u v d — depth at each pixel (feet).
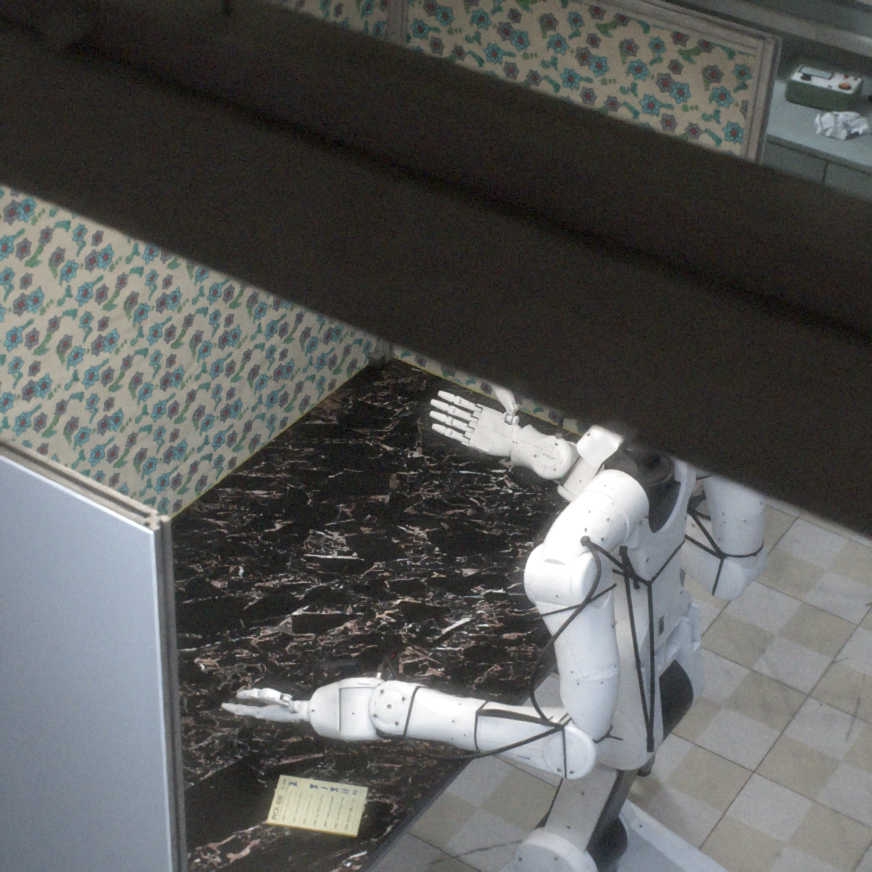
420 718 9.698
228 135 3.928
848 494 3.298
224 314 11.773
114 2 4.040
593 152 3.603
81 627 7.573
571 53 11.569
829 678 15.125
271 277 3.801
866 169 15.120
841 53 16.483
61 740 8.091
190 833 10.053
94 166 4.019
